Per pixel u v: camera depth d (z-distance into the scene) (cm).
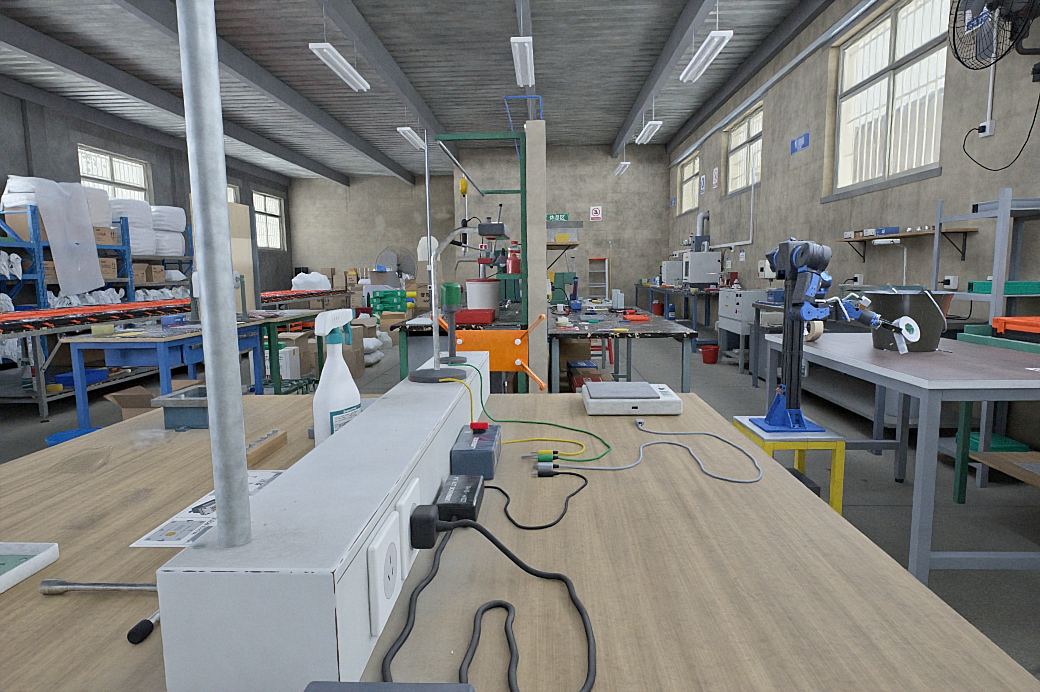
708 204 1022.5
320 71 820.2
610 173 1341.4
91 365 650.3
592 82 886.0
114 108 987.9
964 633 56.9
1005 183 361.9
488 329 272.0
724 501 89.8
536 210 321.3
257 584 45.8
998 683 50.1
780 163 708.0
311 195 1744.8
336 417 113.1
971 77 390.0
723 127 930.9
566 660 53.8
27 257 866.9
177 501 92.8
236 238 527.2
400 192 1732.9
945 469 344.0
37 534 81.6
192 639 46.6
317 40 713.1
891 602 62.3
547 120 1106.9
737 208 868.0
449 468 99.0
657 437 124.2
